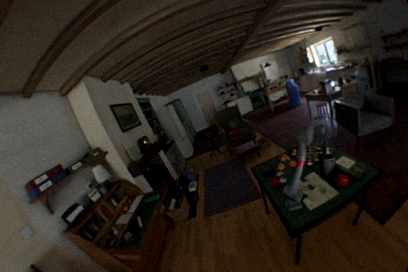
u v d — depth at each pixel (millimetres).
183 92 7034
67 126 1259
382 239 380
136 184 1684
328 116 2415
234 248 1142
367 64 1975
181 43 1968
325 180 686
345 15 1859
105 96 1671
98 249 729
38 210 616
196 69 3987
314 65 4603
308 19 2086
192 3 976
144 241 826
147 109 3407
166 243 1512
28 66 571
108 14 734
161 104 5460
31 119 795
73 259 669
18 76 546
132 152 1699
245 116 6202
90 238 858
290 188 664
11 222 351
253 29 2010
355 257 447
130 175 1645
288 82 4149
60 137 1121
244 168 2490
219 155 3545
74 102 1367
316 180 730
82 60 1068
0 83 412
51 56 643
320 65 4300
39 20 361
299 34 3456
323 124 648
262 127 4001
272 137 3106
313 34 3723
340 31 2544
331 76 3555
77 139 1364
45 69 700
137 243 820
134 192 1606
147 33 1298
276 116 4324
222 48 2889
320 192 634
